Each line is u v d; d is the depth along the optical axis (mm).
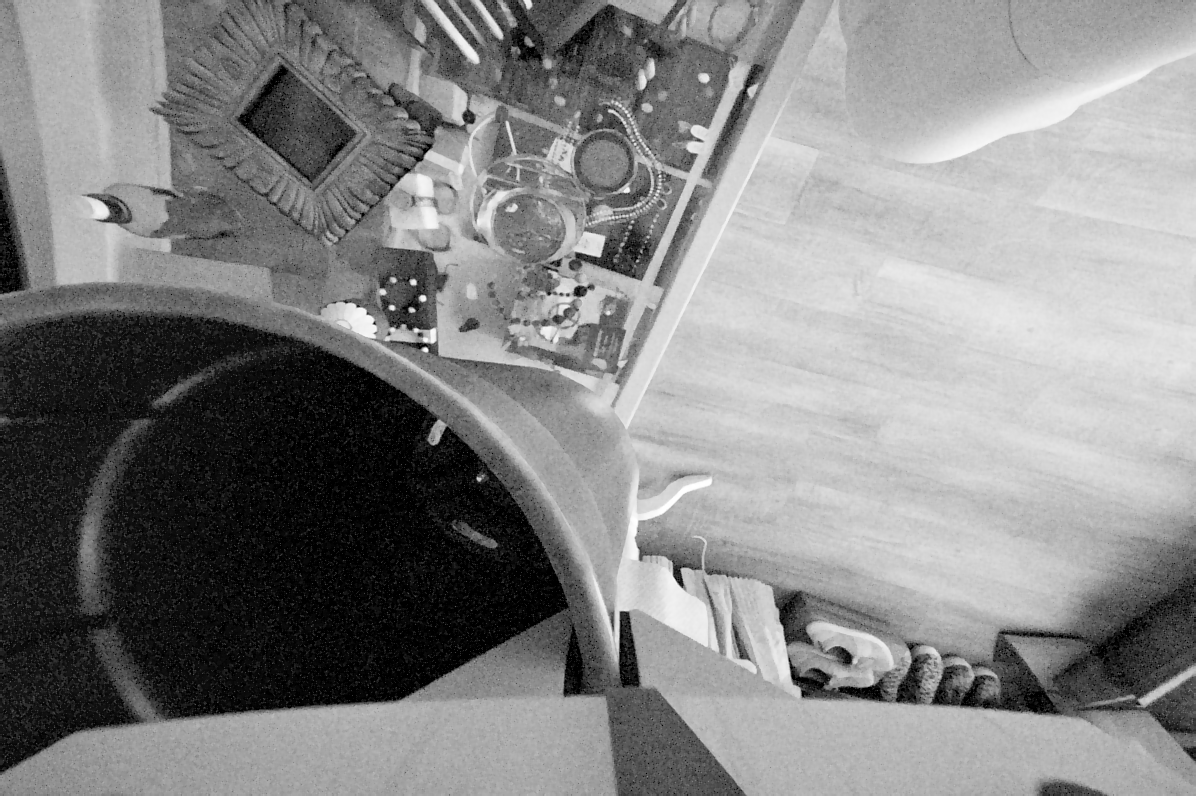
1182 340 1351
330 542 211
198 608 167
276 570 190
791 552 1663
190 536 167
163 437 147
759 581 1624
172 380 133
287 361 139
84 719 144
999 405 1434
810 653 1624
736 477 1555
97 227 445
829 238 1265
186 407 142
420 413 251
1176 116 1165
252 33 374
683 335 1376
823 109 1158
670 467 1547
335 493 217
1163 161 1196
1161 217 1240
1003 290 1308
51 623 144
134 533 154
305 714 50
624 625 103
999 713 53
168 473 155
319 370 157
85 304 90
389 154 397
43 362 108
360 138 395
